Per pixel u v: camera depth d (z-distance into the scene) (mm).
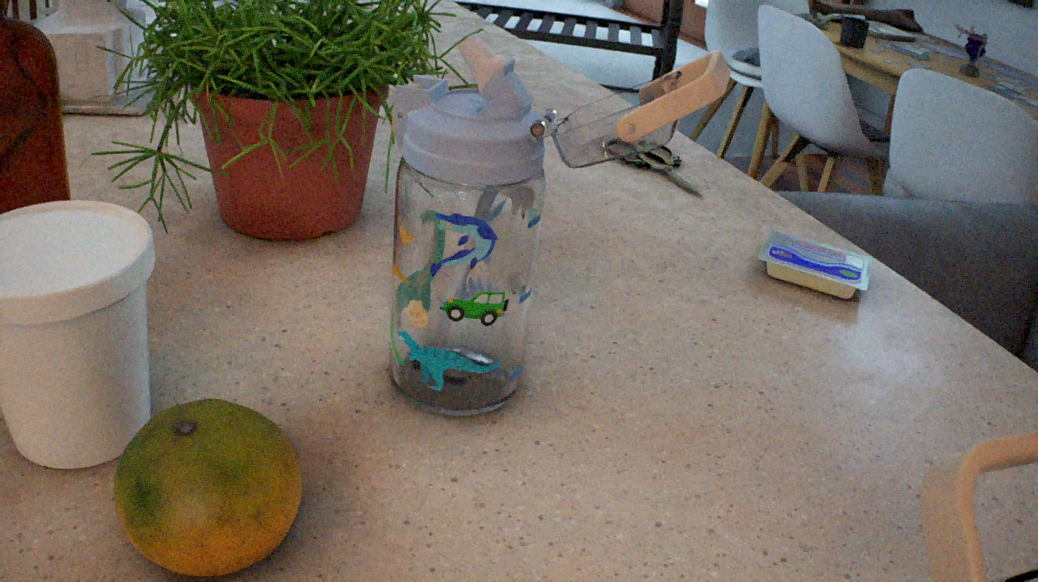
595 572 371
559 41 3343
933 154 2009
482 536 386
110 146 771
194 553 316
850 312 606
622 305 586
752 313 592
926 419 492
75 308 345
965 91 1852
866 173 3746
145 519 315
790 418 485
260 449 336
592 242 670
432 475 420
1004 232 1346
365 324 537
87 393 373
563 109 975
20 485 375
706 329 567
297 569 356
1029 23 3378
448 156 396
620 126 367
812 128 2441
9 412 375
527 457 438
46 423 373
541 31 3347
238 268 585
